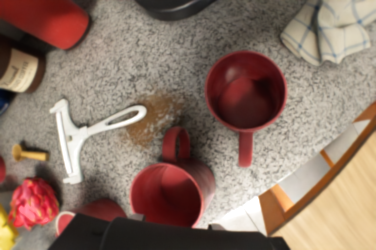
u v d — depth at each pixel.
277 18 0.294
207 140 0.310
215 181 0.305
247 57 0.220
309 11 0.271
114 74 0.348
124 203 0.333
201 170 0.260
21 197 0.292
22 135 0.404
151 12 0.304
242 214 1.155
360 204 0.237
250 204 1.149
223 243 0.061
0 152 0.427
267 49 0.297
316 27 0.275
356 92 0.262
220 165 0.304
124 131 0.338
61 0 0.272
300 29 0.276
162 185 0.318
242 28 0.306
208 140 0.310
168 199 0.315
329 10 0.233
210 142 0.309
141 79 0.336
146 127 0.330
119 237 0.056
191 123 0.316
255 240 0.064
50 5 0.254
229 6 0.312
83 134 0.340
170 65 0.327
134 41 0.344
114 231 0.058
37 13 0.244
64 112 0.357
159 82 0.329
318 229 0.251
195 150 0.313
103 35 0.360
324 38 0.245
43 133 0.383
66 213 0.248
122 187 0.335
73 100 0.366
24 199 0.290
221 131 0.306
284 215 0.299
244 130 0.205
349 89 0.265
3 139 0.425
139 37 0.342
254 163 0.294
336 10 0.232
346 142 1.038
